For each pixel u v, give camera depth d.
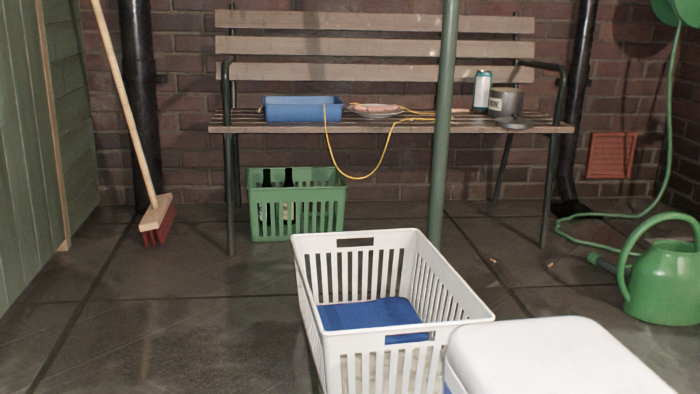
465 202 2.597
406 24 2.259
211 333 1.550
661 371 1.441
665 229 2.350
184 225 2.259
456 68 2.291
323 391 1.304
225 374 1.385
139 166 2.289
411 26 2.262
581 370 0.845
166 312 1.645
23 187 1.654
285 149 2.464
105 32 1.957
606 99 2.555
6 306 1.539
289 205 2.096
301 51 2.218
